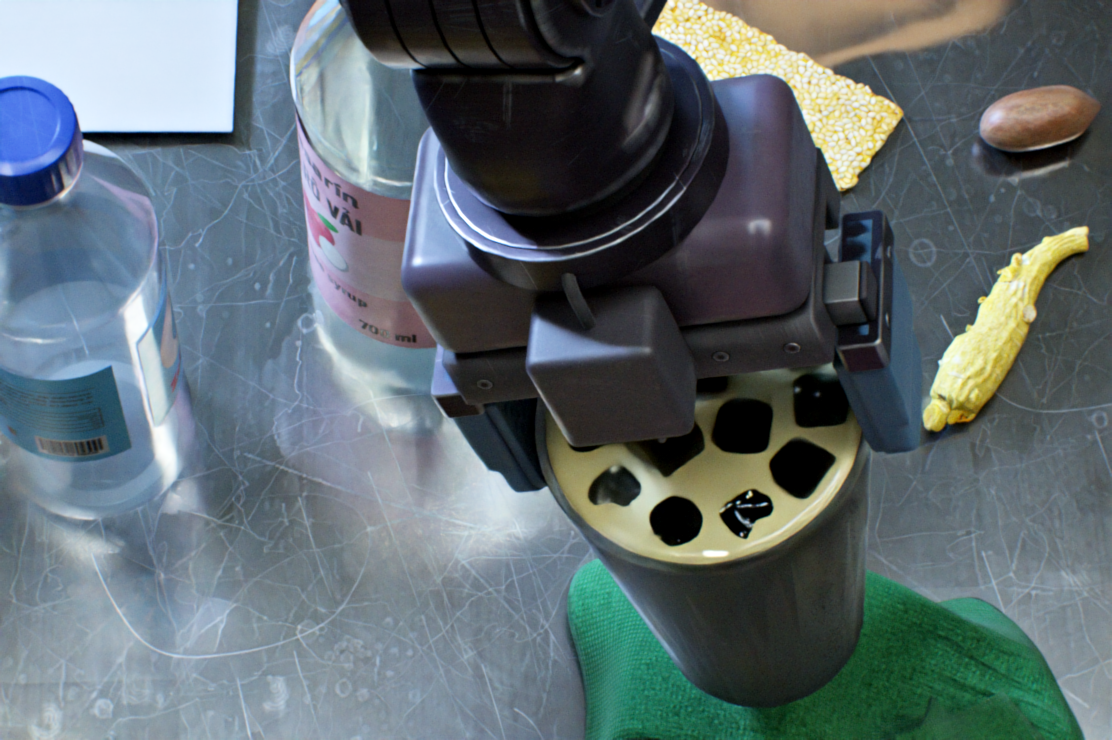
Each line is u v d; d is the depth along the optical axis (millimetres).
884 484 991
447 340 718
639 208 673
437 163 703
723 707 915
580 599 957
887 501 988
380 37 635
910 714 932
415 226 711
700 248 681
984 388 991
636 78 668
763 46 1062
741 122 694
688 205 676
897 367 734
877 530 984
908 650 936
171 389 935
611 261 675
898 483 991
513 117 652
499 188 667
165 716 950
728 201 682
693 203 677
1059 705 936
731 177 686
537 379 691
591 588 956
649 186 676
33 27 1056
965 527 985
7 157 805
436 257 702
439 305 706
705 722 911
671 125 684
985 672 938
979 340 995
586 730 948
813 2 1073
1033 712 934
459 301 704
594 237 673
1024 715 934
